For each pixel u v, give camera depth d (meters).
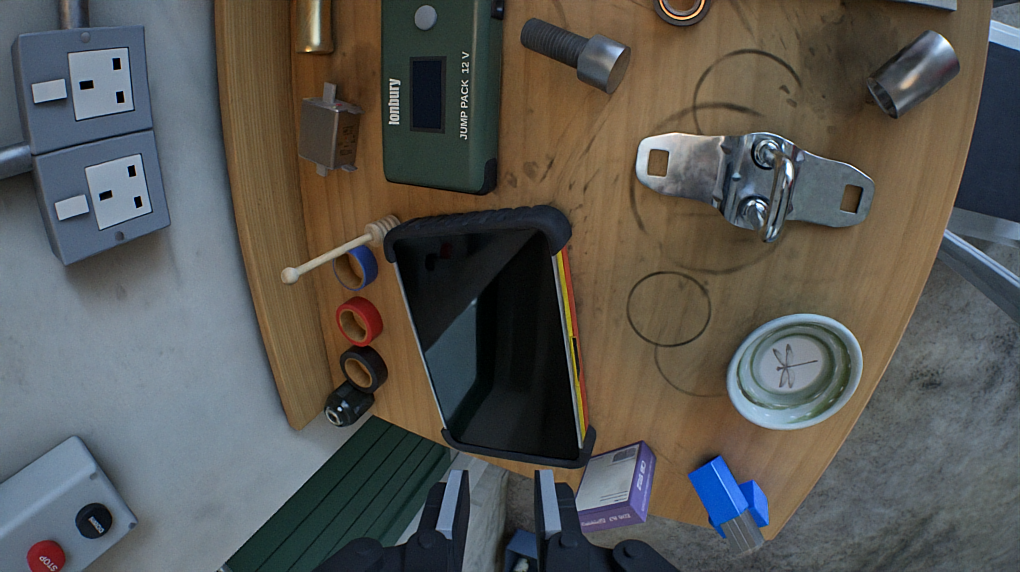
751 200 0.218
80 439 0.216
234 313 0.367
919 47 0.142
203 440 0.341
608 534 1.551
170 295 0.298
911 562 0.999
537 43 0.234
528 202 0.295
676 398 0.302
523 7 0.245
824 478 1.067
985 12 0.128
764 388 0.260
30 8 0.145
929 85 0.144
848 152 0.197
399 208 0.343
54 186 0.171
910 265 0.198
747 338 0.241
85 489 0.189
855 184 0.198
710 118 0.226
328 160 0.318
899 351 0.855
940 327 0.782
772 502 0.298
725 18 0.201
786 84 0.200
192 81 0.278
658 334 0.290
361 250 0.366
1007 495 0.756
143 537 0.270
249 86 0.302
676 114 0.234
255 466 0.410
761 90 0.208
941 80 0.140
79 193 0.187
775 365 0.251
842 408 0.247
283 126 0.347
